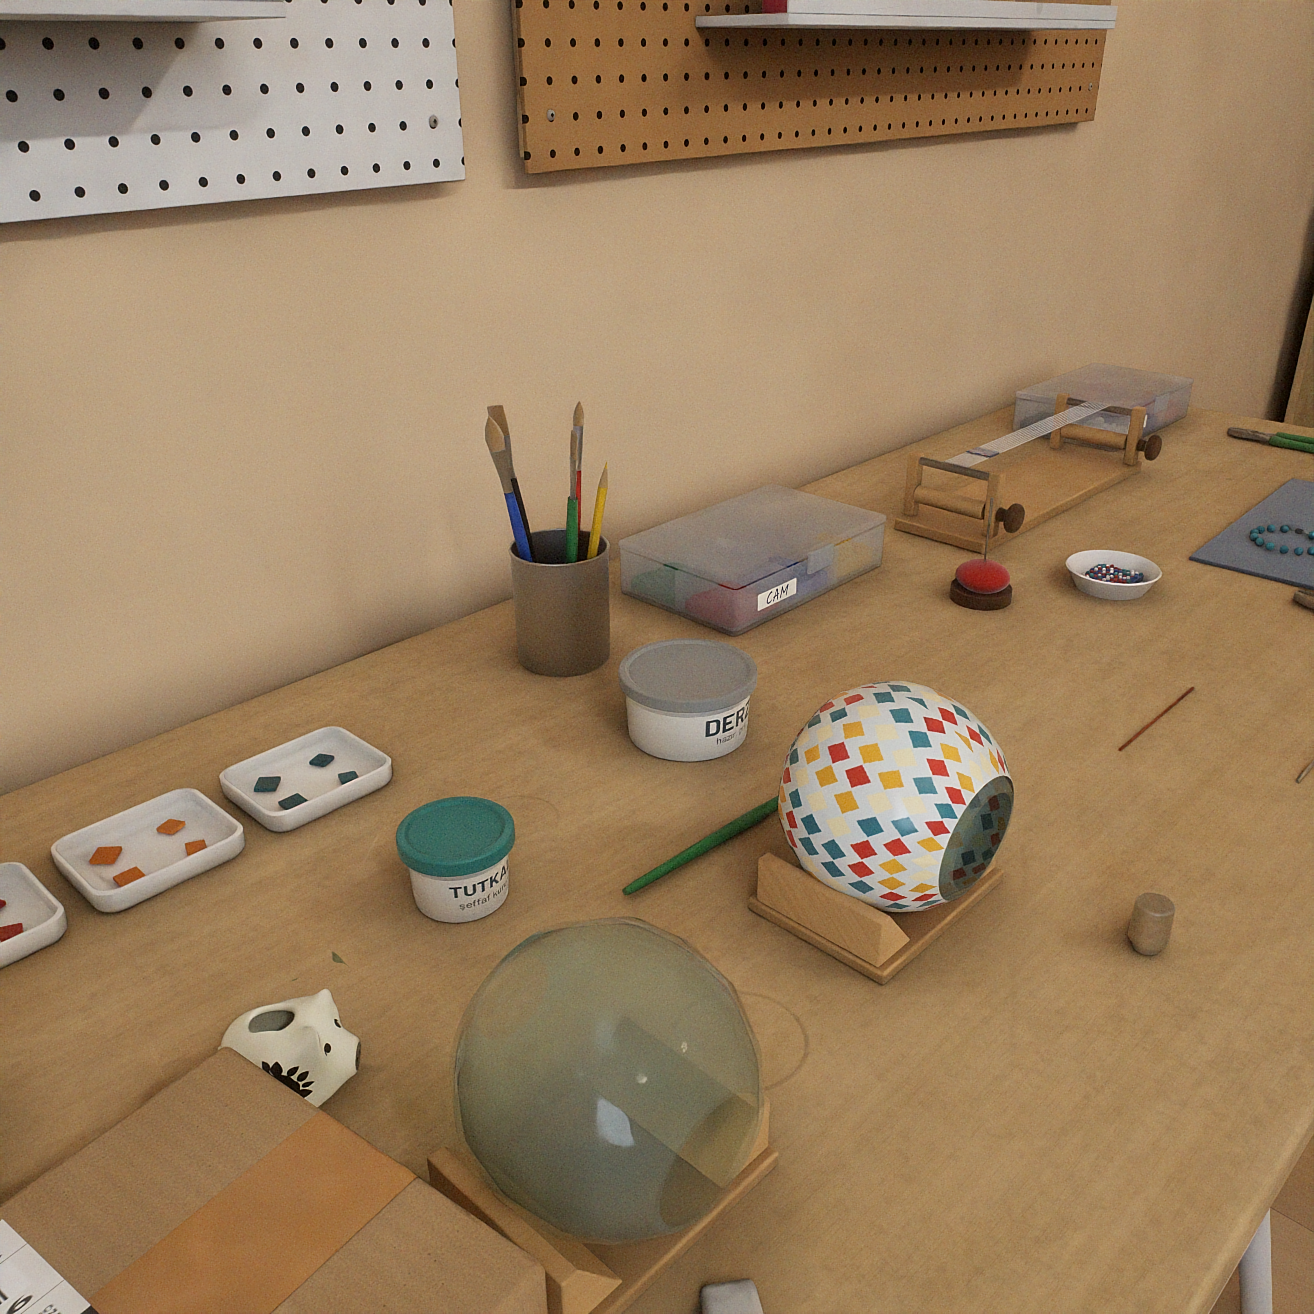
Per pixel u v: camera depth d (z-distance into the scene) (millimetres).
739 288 1159
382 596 965
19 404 723
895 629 975
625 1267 456
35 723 791
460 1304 354
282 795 759
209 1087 430
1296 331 2411
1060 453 1356
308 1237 374
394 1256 369
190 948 633
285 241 812
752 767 789
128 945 636
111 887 676
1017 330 1582
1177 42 1654
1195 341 2041
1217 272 2016
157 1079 552
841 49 1125
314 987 606
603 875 687
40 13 564
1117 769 783
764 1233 477
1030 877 681
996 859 697
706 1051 565
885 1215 484
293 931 645
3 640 759
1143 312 1851
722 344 1167
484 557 1030
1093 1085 544
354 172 809
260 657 900
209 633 863
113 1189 391
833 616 999
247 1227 378
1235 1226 478
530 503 1049
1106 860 695
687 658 824
